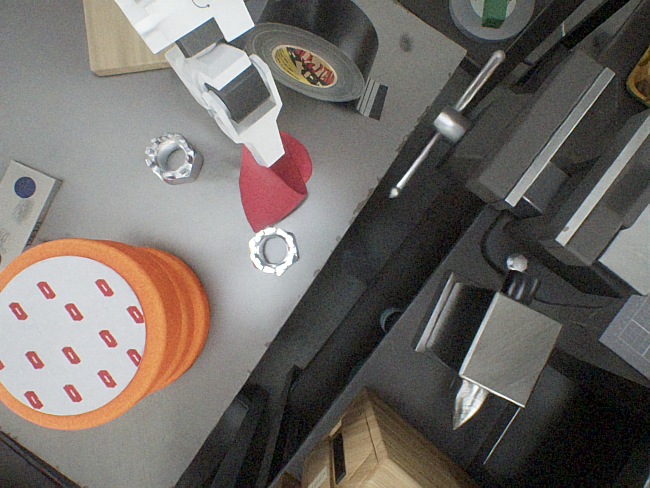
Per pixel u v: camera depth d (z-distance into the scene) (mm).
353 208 392
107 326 280
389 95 397
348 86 343
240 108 227
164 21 195
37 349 279
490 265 495
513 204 326
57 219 391
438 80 398
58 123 394
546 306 493
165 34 199
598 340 492
